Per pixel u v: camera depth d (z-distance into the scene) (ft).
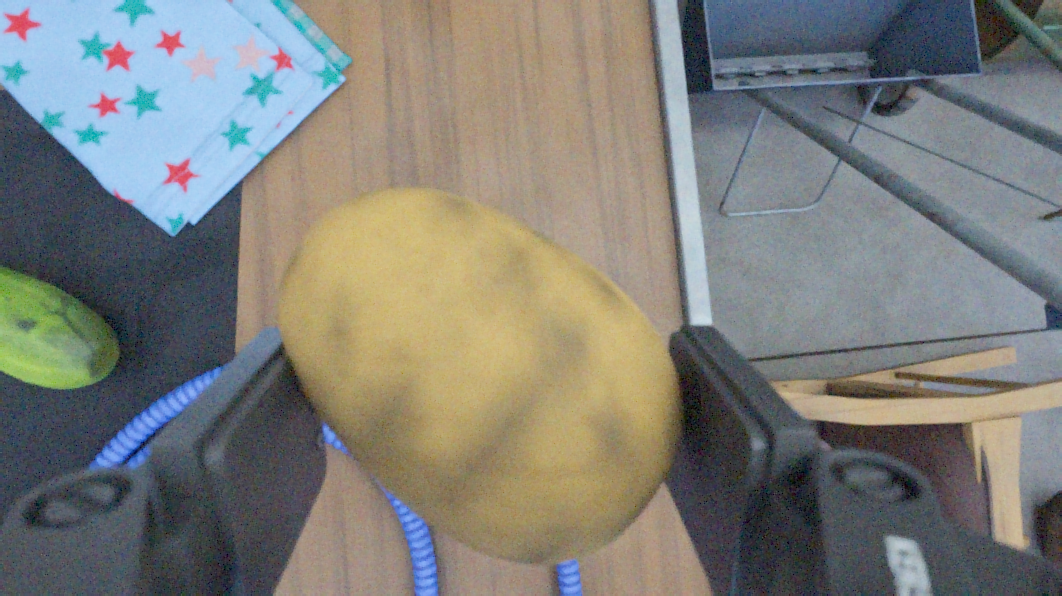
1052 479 4.207
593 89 1.151
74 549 0.177
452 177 1.117
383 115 1.113
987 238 1.807
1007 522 2.757
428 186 1.112
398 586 1.063
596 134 1.146
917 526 0.194
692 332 0.334
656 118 1.158
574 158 1.139
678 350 0.338
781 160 4.177
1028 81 4.383
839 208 4.192
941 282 4.225
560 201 1.132
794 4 3.480
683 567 1.109
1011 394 2.806
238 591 0.246
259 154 1.071
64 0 1.048
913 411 2.757
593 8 1.161
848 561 0.179
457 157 1.120
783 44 3.755
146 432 1.010
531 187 1.129
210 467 0.226
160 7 1.062
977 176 4.299
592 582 1.093
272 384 0.278
